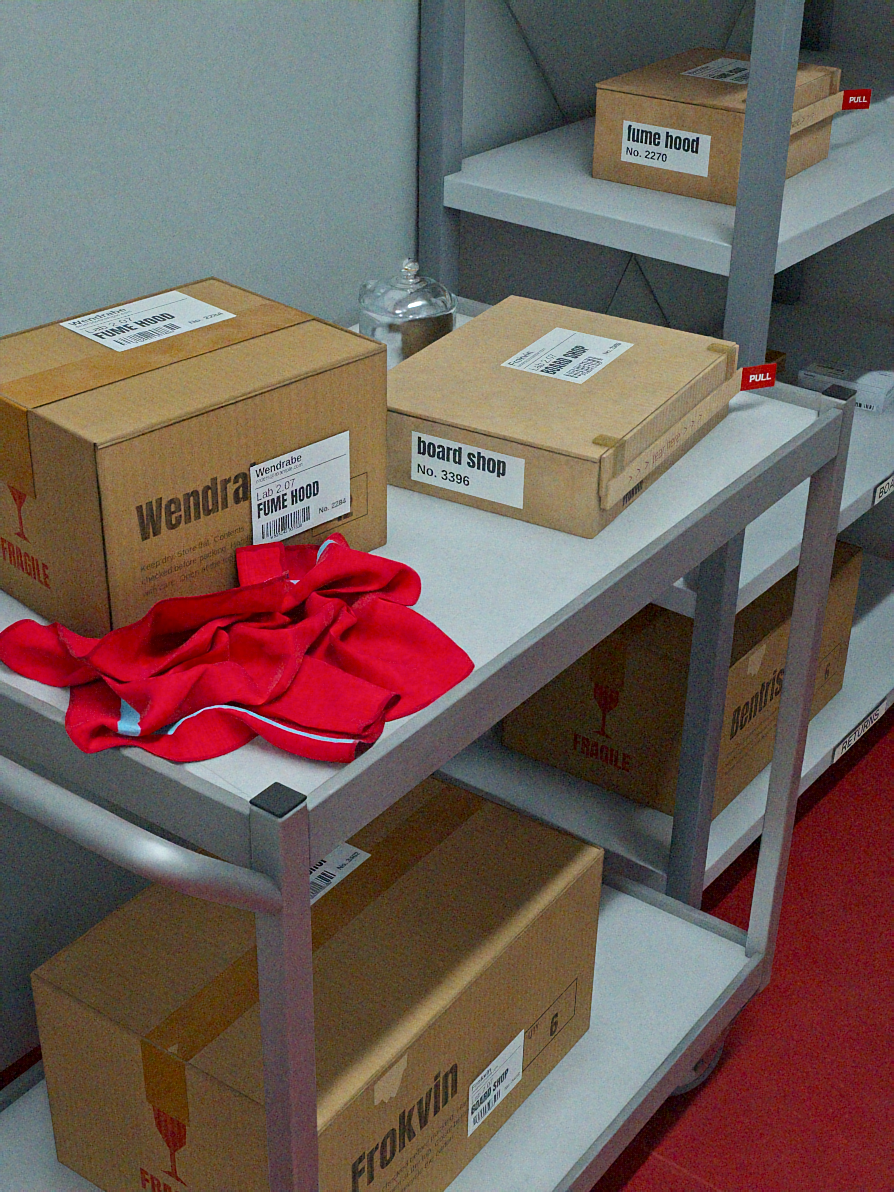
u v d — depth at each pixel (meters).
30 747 1.081
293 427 1.171
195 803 0.998
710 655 1.821
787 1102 1.872
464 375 1.400
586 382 1.393
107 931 1.495
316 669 1.113
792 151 1.807
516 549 1.286
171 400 1.117
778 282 2.580
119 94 1.461
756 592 1.856
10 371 1.156
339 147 1.711
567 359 1.435
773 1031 1.968
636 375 1.408
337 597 1.185
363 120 1.727
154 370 1.162
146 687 1.044
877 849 2.268
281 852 0.967
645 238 1.673
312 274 1.741
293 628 1.107
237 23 1.544
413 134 1.798
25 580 1.182
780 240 1.633
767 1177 1.779
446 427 1.324
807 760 2.202
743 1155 1.805
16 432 1.116
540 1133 1.602
